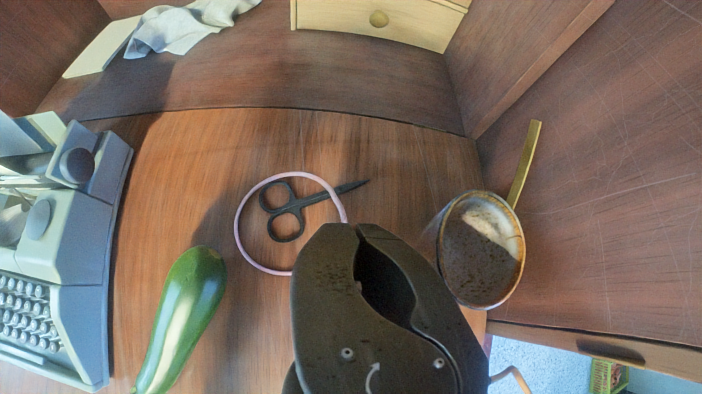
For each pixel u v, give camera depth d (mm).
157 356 118
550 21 105
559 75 125
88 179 119
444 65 314
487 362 57
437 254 132
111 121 206
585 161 111
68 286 98
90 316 115
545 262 148
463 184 249
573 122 119
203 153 216
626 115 73
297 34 291
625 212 78
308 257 97
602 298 85
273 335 179
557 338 114
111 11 257
